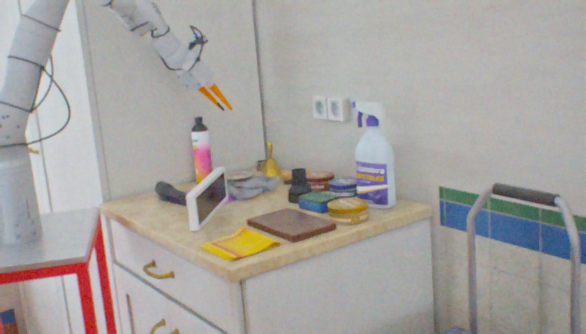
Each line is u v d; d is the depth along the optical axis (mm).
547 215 1537
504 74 1562
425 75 1758
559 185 1500
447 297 1839
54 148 2446
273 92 2332
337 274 1659
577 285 1383
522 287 1630
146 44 2120
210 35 2239
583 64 1403
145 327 2036
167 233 1754
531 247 1588
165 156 2203
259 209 1894
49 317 2971
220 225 1783
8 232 1736
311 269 1612
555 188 1509
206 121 2271
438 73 1721
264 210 1881
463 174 1716
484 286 1726
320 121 2150
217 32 2252
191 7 2189
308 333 1631
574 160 1459
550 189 1520
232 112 2322
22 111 1683
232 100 2316
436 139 1768
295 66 2203
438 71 1720
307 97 2182
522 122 1547
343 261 1665
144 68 2126
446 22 1671
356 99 1992
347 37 1974
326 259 1634
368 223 1699
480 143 1655
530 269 1602
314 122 2176
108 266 2177
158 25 1957
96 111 2061
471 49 1625
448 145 1739
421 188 1844
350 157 2063
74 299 2597
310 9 2087
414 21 1754
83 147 2186
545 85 1482
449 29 1667
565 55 1431
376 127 1786
